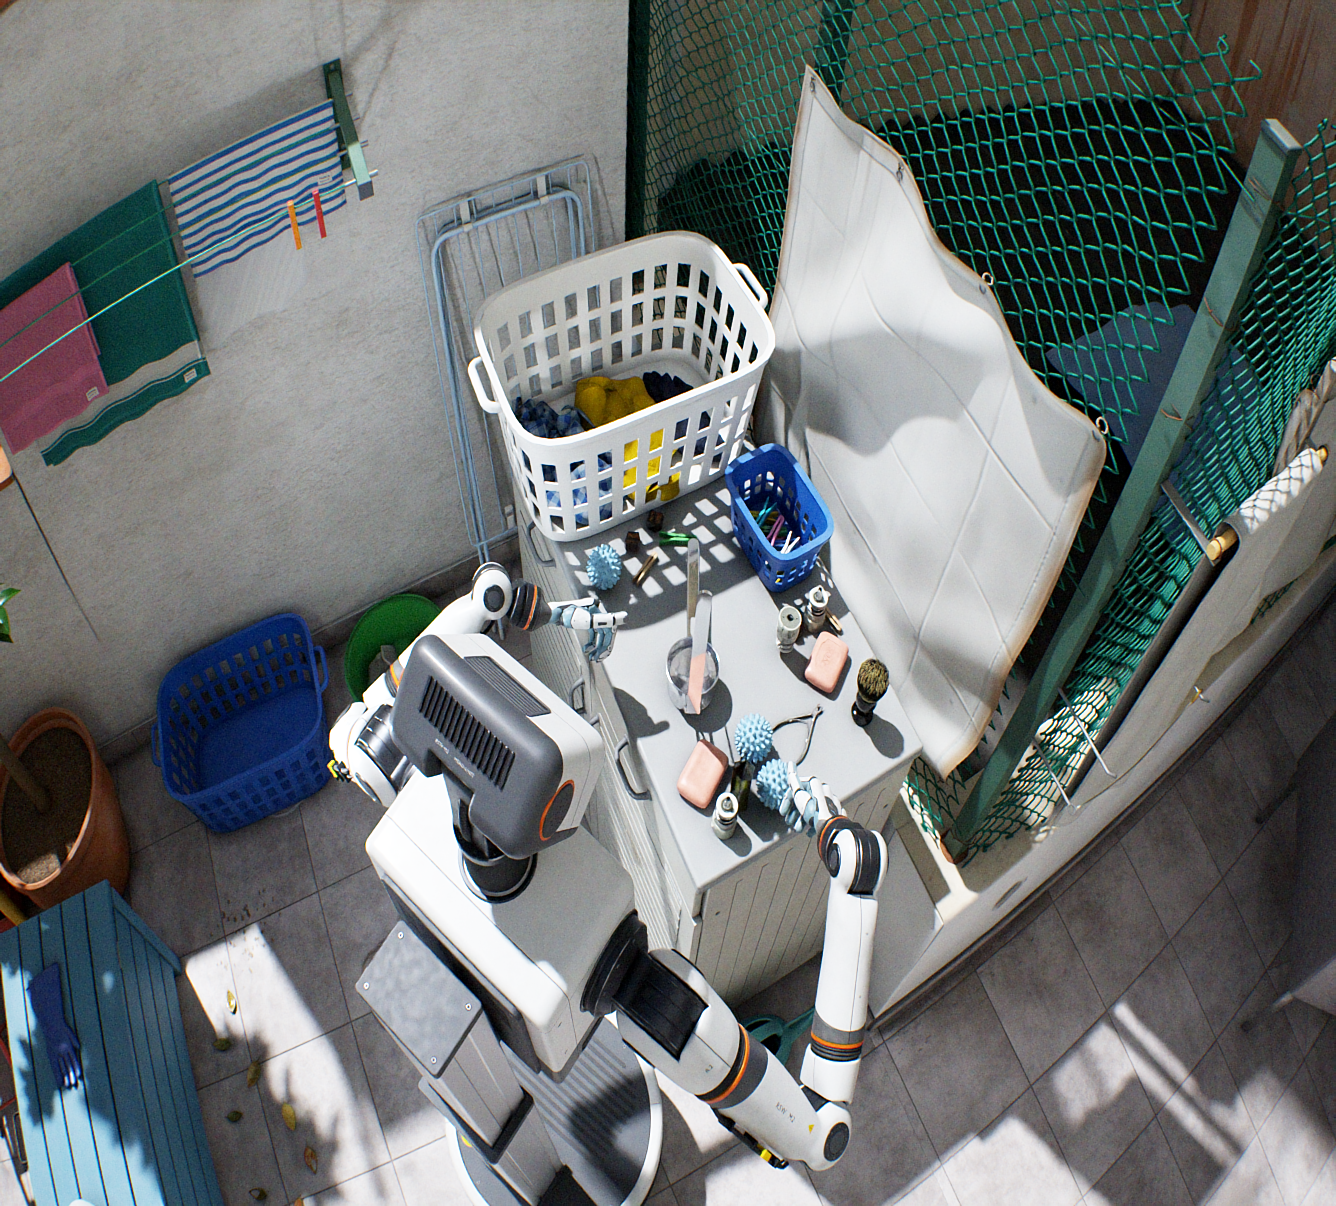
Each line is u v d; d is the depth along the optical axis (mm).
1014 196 1103
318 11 1484
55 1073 1528
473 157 1924
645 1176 1805
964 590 1462
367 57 1617
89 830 1939
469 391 2382
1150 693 1209
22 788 1856
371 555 2572
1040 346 1146
